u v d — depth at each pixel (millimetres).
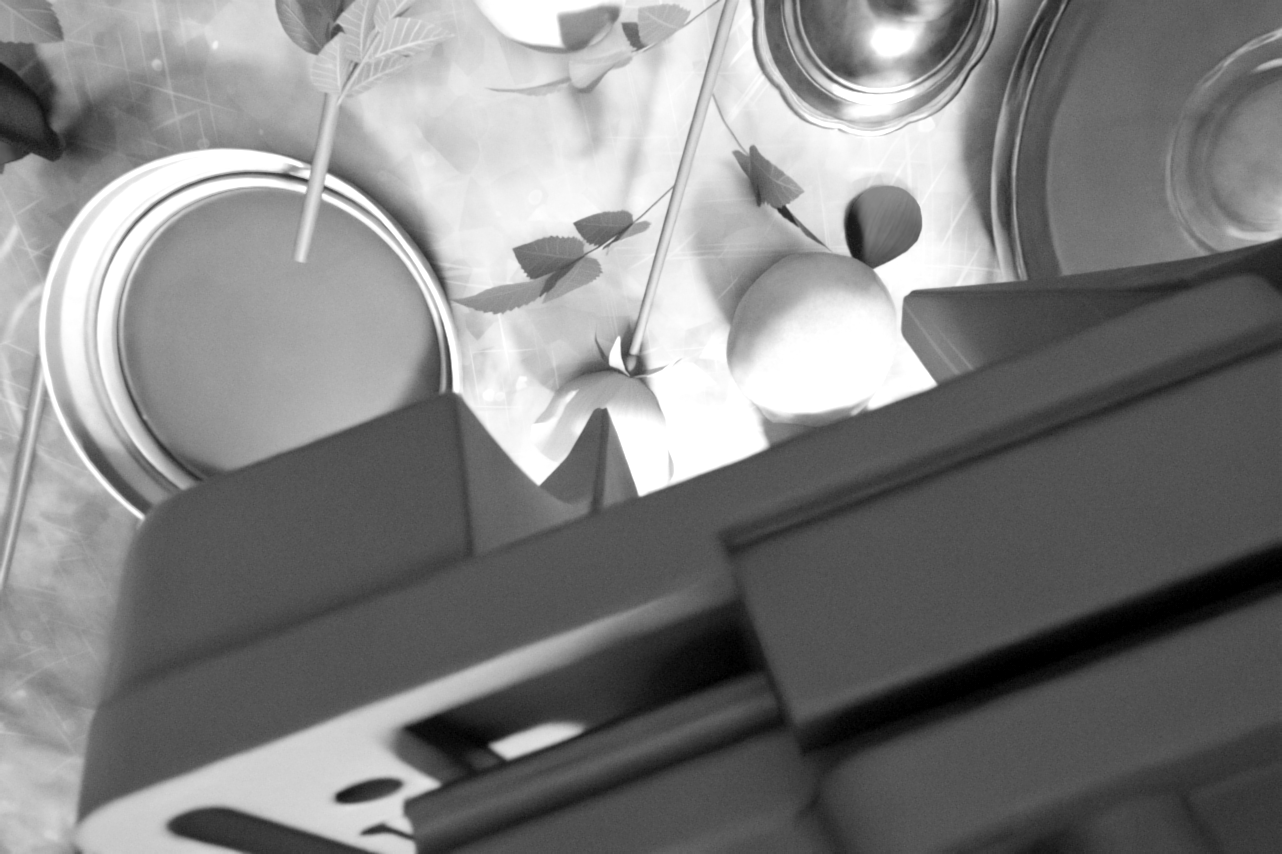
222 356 367
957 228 344
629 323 363
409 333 365
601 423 136
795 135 337
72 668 434
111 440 365
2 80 306
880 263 350
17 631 428
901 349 361
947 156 336
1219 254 93
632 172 344
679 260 354
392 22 294
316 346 365
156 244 358
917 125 333
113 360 365
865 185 341
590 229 326
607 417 142
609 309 362
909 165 338
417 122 343
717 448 379
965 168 337
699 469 382
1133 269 103
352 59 294
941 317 142
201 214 354
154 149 351
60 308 344
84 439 354
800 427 374
